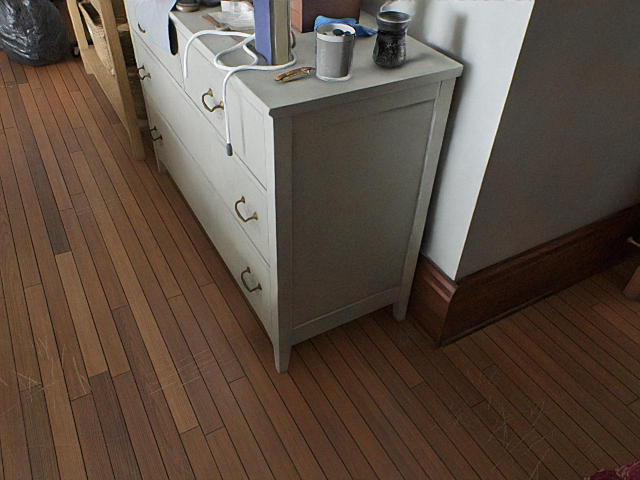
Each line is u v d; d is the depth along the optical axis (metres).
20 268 1.849
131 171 2.332
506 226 1.456
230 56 1.158
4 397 1.467
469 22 1.156
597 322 1.753
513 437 1.427
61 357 1.572
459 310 1.572
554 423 1.464
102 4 1.961
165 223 2.065
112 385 1.504
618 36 1.199
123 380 1.518
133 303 1.742
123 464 1.334
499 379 1.566
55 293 1.765
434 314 1.592
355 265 1.437
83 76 3.050
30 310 1.706
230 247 1.615
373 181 1.272
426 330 1.661
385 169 1.269
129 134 2.320
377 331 1.687
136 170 2.340
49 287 1.785
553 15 1.052
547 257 1.658
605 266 1.941
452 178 1.360
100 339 1.626
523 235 1.536
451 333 1.638
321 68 1.063
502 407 1.495
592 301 1.825
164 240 1.988
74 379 1.516
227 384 1.519
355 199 1.278
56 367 1.545
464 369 1.588
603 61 1.227
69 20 3.728
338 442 1.396
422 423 1.447
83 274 1.837
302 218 1.225
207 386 1.512
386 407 1.480
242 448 1.374
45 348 1.595
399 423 1.444
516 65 1.084
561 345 1.673
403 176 1.317
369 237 1.394
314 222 1.253
